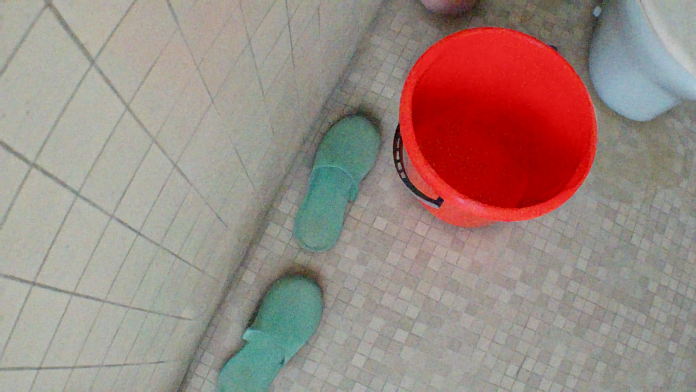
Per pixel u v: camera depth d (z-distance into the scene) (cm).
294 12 69.4
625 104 111.1
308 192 108.5
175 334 83.0
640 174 113.8
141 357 71.2
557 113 96.4
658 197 112.7
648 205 112.1
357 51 117.6
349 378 101.8
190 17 44.7
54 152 34.7
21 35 26.4
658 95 99.3
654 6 74.1
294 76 83.4
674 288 108.0
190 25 45.4
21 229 34.1
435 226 109.3
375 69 116.7
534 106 101.9
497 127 114.1
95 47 34.0
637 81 99.9
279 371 101.6
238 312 103.9
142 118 45.1
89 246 45.2
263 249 107.0
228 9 51.0
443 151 112.5
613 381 103.0
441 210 100.3
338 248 107.6
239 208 87.9
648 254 109.6
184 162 58.4
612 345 104.8
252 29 59.1
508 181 111.6
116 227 49.0
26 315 38.6
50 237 38.4
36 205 34.9
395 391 101.5
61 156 35.7
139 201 51.6
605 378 103.1
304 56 83.4
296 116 96.1
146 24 38.7
